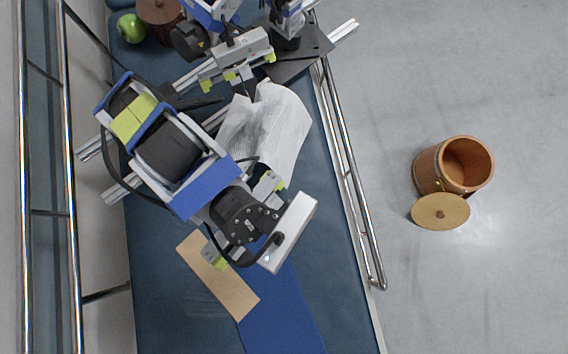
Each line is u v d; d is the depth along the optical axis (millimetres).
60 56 755
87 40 1121
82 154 804
